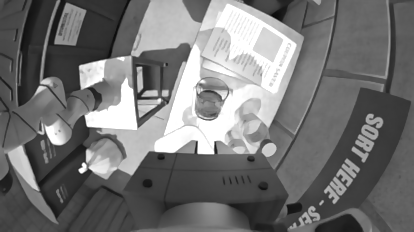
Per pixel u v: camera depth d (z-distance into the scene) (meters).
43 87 0.276
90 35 0.772
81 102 0.453
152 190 0.072
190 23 1.124
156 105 1.155
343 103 0.210
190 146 0.158
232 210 0.063
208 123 0.504
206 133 0.516
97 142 1.323
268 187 0.074
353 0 0.148
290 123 0.390
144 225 0.078
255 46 0.398
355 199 0.118
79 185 1.354
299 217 0.217
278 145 0.416
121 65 0.621
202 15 0.876
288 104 0.428
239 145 0.394
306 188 0.243
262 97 0.470
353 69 0.187
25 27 0.223
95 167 1.186
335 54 0.245
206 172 0.090
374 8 0.092
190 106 0.488
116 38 1.162
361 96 0.161
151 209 0.070
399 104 0.075
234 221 0.057
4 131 0.123
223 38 0.395
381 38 0.100
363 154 0.135
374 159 0.110
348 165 0.160
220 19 0.376
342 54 0.220
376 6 0.084
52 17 0.361
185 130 0.501
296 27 0.462
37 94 0.259
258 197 0.067
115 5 0.848
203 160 0.104
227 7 0.362
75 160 1.265
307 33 0.379
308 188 0.234
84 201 1.560
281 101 0.477
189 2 0.693
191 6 0.752
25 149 0.513
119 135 1.485
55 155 0.891
